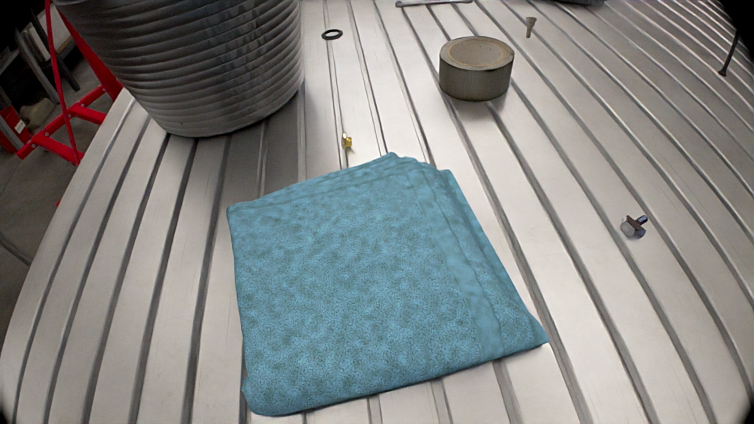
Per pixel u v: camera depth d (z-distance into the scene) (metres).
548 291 0.319
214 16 0.364
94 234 0.421
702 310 0.289
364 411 0.276
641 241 0.339
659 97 0.473
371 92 0.558
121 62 0.388
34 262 0.404
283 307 0.299
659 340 0.280
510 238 0.372
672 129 0.431
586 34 0.596
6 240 1.247
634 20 0.624
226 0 0.359
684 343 0.275
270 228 0.354
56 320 0.350
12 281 1.357
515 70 0.538
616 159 0.408
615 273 0.322
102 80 1.430
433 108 0.498
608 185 0.385
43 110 2.171
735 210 0.347
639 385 0.266
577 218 0.363
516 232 0.361
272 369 0.260
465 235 0.327
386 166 0.397
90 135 1.960
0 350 1.155
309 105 0.533
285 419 0.277
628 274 0.320
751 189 0.362
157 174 0.475
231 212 0.371
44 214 1.590
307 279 0.315
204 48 0.386
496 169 0.416
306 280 0.314
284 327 0.285
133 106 0.600
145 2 0.322
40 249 0.416
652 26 0.608
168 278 0.370
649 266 0.322
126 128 0.558
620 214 0.361
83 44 1.279
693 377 0.264
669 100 0.470
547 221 0.365
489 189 0.408
